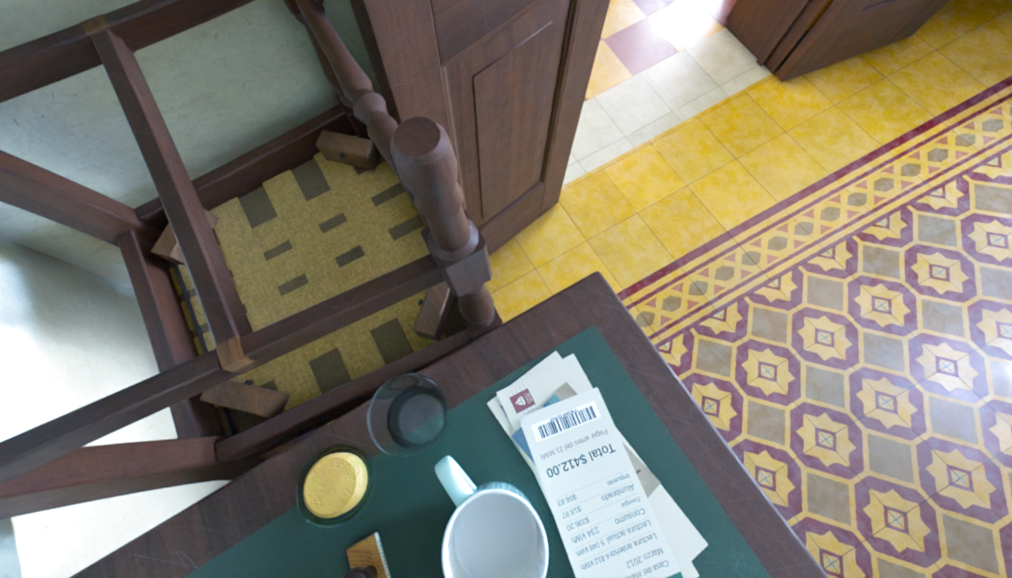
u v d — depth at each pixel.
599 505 0.488
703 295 1.375
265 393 0.572
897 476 1.212
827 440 1.238
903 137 1.558
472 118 0.806
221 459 0.550
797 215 1.466
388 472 0.505
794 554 0.482
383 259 0.678
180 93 0.630
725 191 1.498
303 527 0.488
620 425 0.521
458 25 0.621
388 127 0.449
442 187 0.263
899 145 1.548
